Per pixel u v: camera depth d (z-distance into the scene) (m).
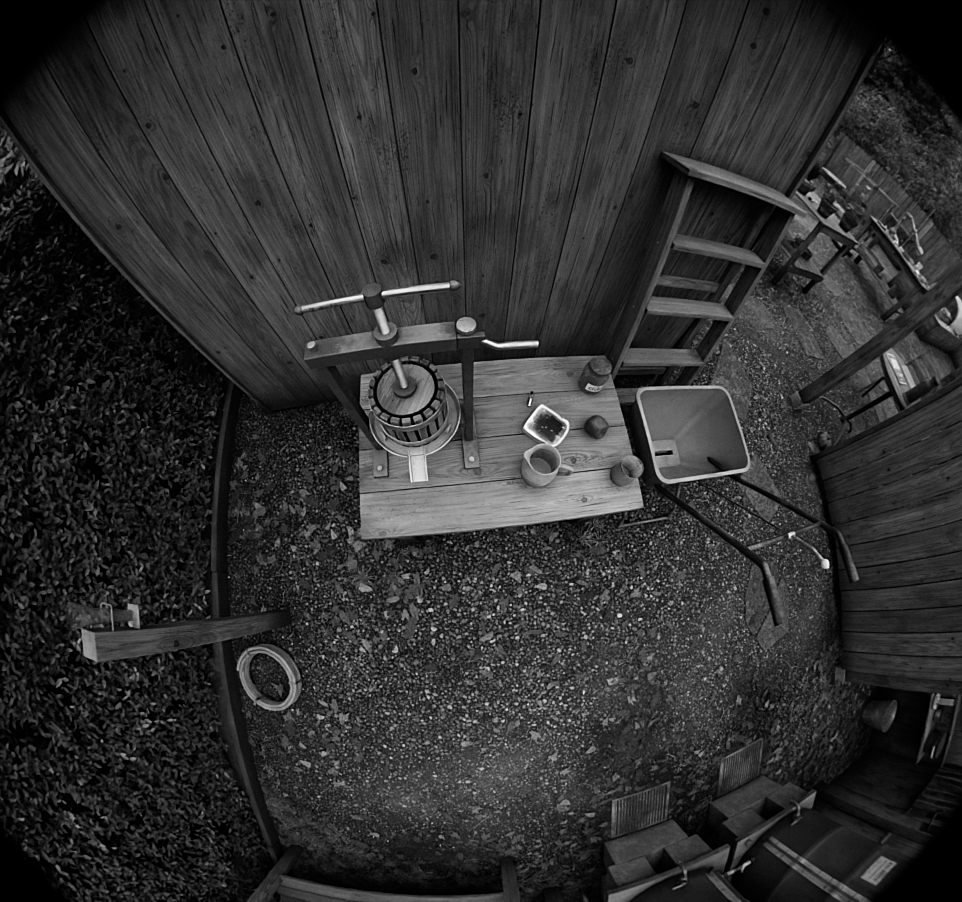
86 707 0.503
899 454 0.893
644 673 1.293
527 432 1.059
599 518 1.507
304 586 1.417
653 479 1.043
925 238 1.846
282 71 0.318
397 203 0.716
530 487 1.023
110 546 0.837
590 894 0.839
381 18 0.260
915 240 1.204
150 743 0.743
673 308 0.923
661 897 0.497
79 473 0.733
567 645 1.351
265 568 1.440
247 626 1.038
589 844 0.988
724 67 0.283
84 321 0.761
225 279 0.812
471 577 1.446
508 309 1.174
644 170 0.620
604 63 0.360
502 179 0.674
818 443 1.598
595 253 0.923
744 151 0.485
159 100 0.250
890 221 2.549
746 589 1.382
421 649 1.349
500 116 0.506
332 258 0.853
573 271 1.001
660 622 1.365
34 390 0.550
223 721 1.181
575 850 0.984
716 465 1.135
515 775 1.158
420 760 1.187
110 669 0.684
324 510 1.530
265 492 1.553
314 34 0.261
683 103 0.411
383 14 0.252
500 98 0.463
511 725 1.235
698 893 0.433
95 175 0.311
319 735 1.205
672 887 0.525
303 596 1.408
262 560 1.447
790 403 1.705
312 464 1.590
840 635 1.232
